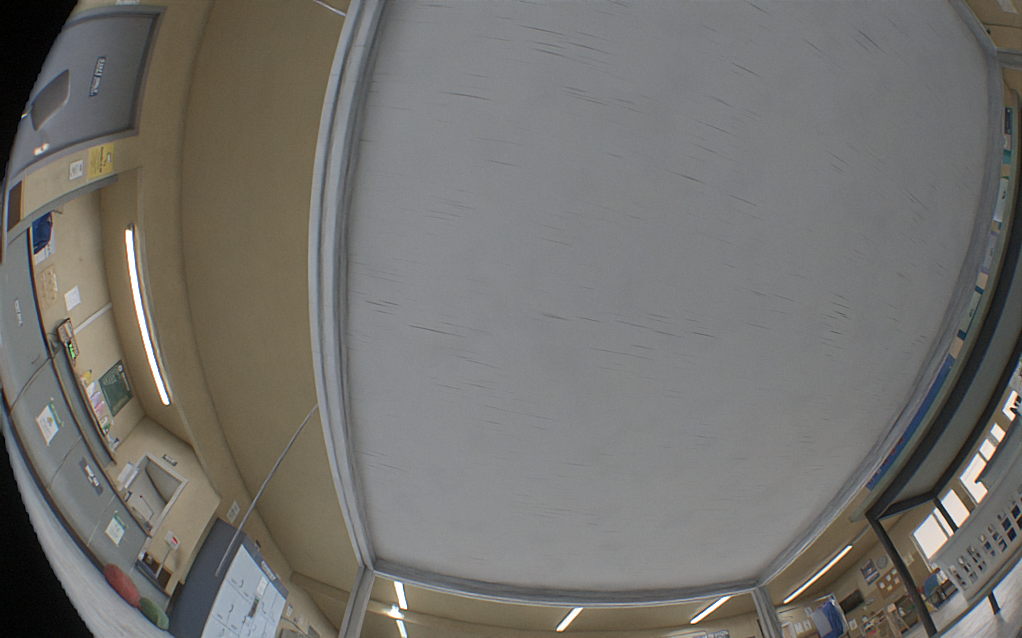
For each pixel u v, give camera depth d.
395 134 0.410
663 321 0.525
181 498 2.443
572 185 0.447
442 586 0.784
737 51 0.374
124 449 2.275
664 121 0.417
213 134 1.822
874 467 0.679
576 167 0.439
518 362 0.544
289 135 1.933
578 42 0.375
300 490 3.338
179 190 1.935
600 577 0.830
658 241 0.479
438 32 0.360
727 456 0.649
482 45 0.372
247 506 3.388
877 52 0.347
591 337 0.531
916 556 3.803
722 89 0.397
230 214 2.101
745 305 0.520
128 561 0.906
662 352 0.546
